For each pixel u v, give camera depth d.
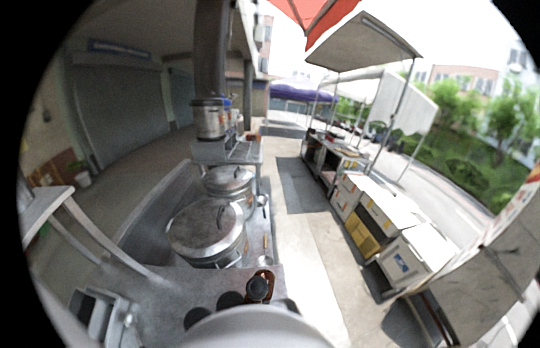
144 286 0.212
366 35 0.898
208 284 0.277
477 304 0.258
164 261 0.545
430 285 0.609
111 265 0.203
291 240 1.350
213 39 0.889
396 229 0.894
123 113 2.047
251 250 0.743
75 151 0.906
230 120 1.117
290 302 0.051
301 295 0.912
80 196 0.957
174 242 0.369
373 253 1.146
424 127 2.278
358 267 1.159
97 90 1.039
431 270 0.563
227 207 0.551
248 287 0.142
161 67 2.791
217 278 0.296
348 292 0.952
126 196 1.337
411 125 2.163
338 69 2.227
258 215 0.989
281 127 7.580
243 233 0.516
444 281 0.521
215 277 0.297
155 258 0.481
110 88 1.375
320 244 1.353
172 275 0.266
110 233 0.842
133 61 1.623
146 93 2.691
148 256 0.436
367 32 0.843
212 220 0.476
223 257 0.423
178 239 0.379
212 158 0.949
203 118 0.766
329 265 1.160
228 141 1.134
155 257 0.482
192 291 0.251
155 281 0.235
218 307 0.231
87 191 1.101
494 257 0.256
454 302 0.403
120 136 2.130
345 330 0.698
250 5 1.568
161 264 0.516
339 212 1.760
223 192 0.682
